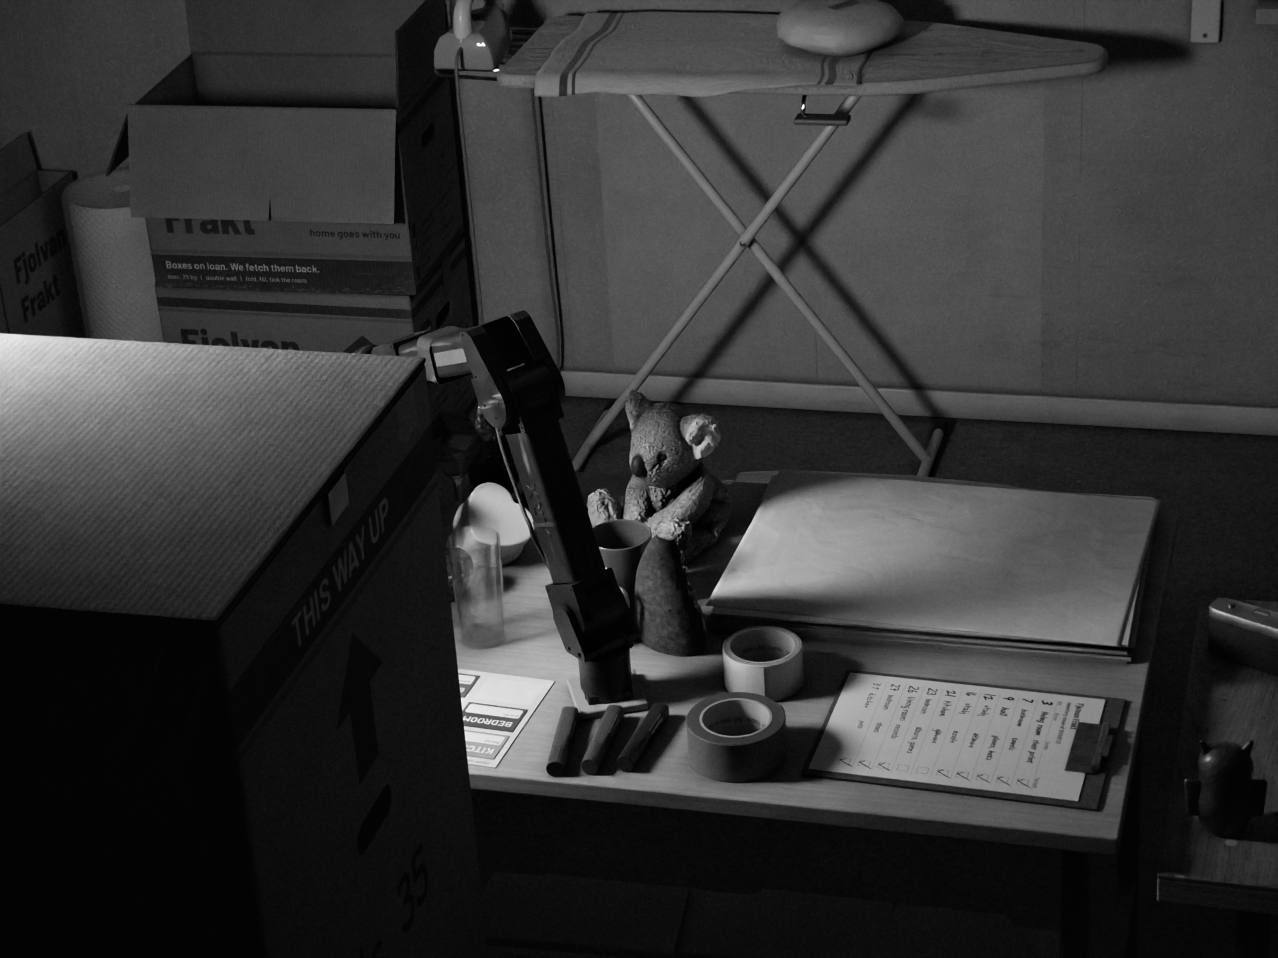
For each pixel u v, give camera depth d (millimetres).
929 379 5454
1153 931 3915
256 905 2288
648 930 3863
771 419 5524
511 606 3349
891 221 5317
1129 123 5096
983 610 3205
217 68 5497
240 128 5151
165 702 2878
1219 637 3191
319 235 5235
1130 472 5203
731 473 5316
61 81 5688
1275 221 5108
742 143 5327
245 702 2226
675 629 3190
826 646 3210
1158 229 5177
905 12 5114
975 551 3336
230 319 5386
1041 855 4098
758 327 5505
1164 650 4606
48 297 5630
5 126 5777
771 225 5392
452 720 2750
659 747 3035
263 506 2330
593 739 3024
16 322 5512
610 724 3049
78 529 2319
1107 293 5265
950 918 3840
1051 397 5389
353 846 2493
